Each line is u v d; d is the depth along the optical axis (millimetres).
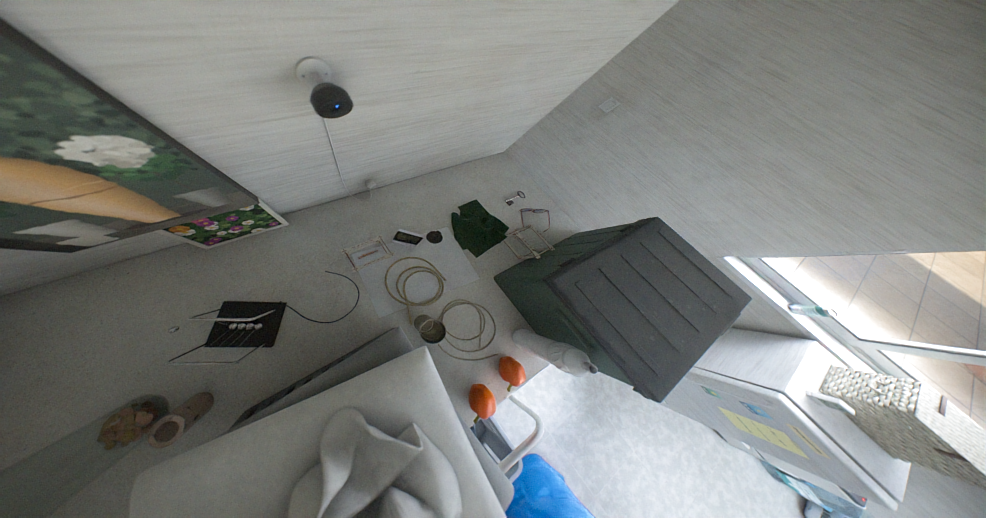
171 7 214
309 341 654
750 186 1106
